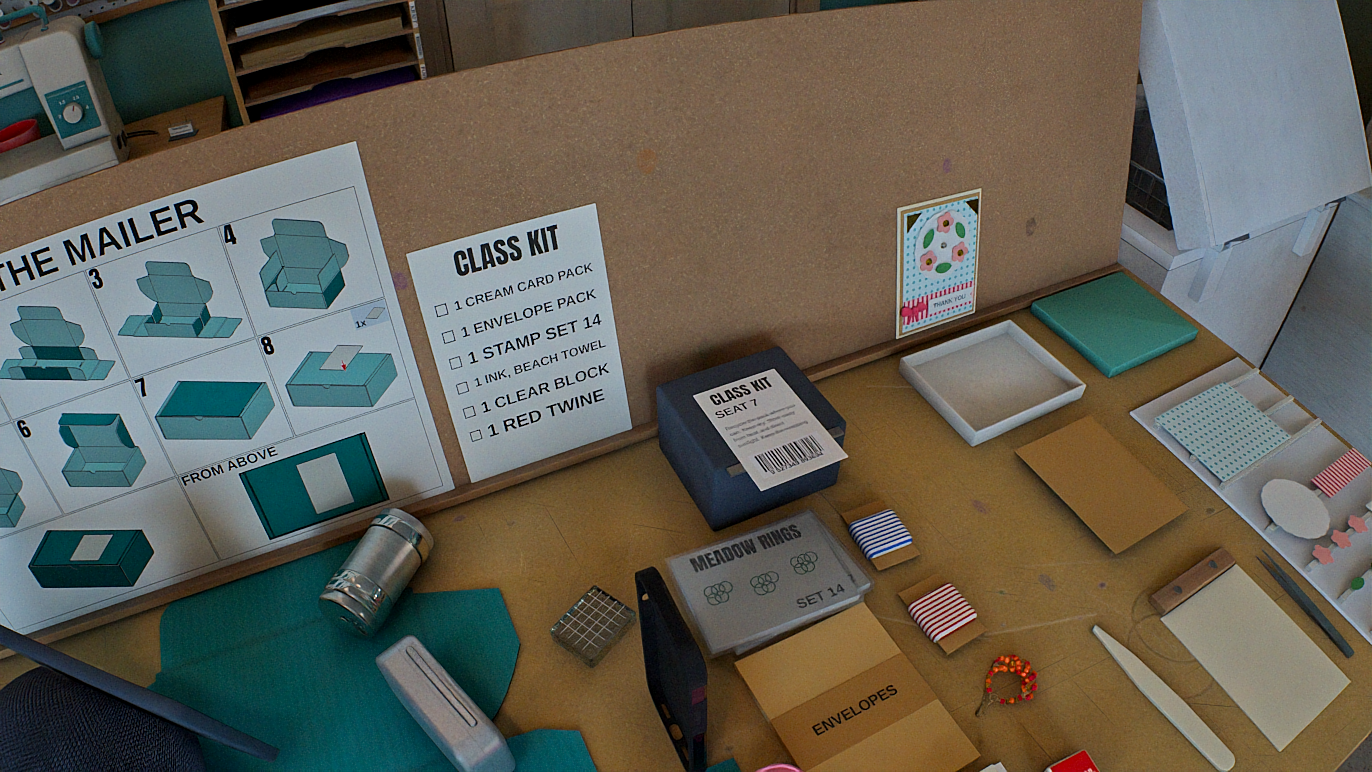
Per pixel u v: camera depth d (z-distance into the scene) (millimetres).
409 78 1474
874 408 773
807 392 678
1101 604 605
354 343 593
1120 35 787
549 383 683
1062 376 795
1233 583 611
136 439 544
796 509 684
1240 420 739
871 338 819
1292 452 716
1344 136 1077
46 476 520
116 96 1483
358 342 594
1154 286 1048
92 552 561
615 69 587
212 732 414
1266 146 985
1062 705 544
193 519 591
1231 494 679
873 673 561
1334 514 656
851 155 711
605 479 709
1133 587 616
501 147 578
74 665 393
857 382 800
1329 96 1055
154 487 565
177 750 430
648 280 681
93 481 540
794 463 619
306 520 637
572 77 576
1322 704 522
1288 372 1529
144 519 571
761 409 662
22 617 551
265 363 567
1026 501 686
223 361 552
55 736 372
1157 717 531
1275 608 590
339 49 1486
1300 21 1018
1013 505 683
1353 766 1212
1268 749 502
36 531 531
